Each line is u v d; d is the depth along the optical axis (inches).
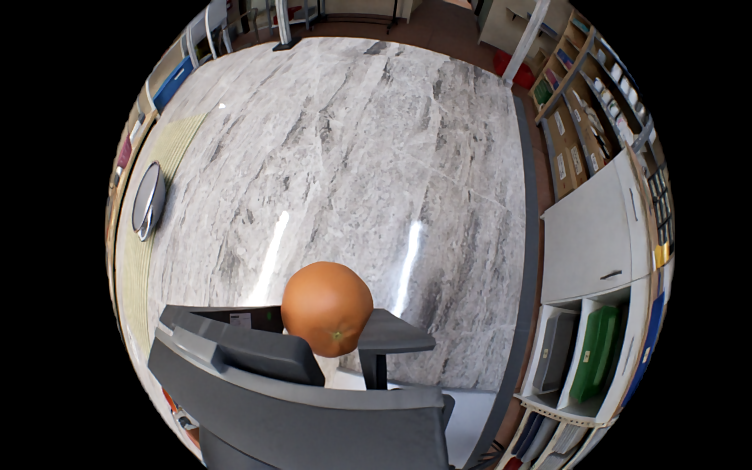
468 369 8.92
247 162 10.80
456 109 13.17
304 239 9.94
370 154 11.47
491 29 62.98
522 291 10.29
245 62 14.08
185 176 10.20
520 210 11.47
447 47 69.07
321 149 11.33
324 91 12.71
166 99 16.19
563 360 35.81
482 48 74.14
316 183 10.75
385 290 9.67
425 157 11.73
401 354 8.95
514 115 13.93
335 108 12.27
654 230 11.52
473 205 11.20
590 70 26.86
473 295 9.92
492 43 70.86
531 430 26.15
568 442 12.93
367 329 2.60
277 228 9.95
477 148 12.34
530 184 12.25
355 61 14.00
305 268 5.29
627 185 17.86
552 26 39.05
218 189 10.19
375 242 10.21
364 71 13.62
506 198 11.57
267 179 10.60
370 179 11.05
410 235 10.44
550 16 32.90
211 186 10.20
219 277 8.94
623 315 23.42
